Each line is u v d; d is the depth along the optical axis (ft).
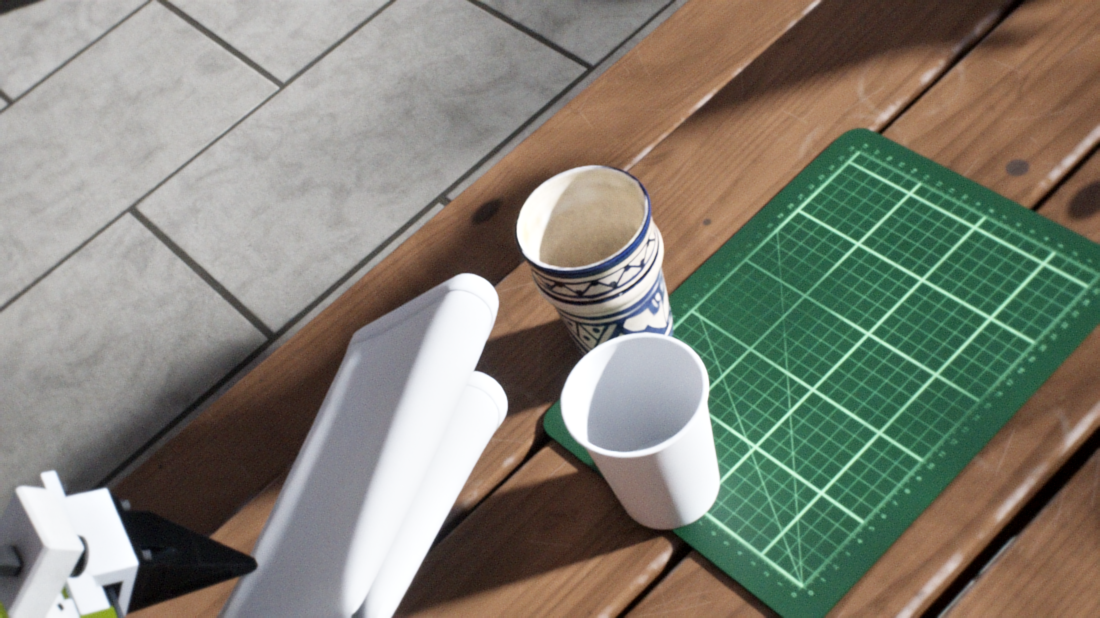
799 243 3.225
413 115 7.584
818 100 3.478
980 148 3.266
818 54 3.568
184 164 7.822
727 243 3.277
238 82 8.116
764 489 2.883
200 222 7.515
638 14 7.601
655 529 2.904
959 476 2.803
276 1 8.468
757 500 2.873
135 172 7.882
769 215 3.294
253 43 8.288
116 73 8.453
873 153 3.324
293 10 8.376
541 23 7.755
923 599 2.685
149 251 7.485
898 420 2.899
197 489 4.595
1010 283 3.022
